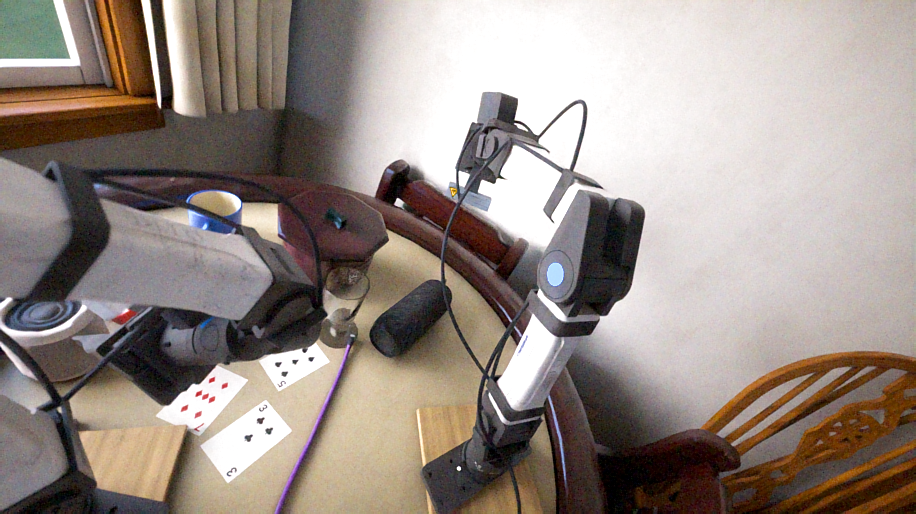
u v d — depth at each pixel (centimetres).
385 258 84.1
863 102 61.6
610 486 85.0
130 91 78.5
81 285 20.0
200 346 34.5
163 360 36.9
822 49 60.9
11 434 23.7
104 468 39.9
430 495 50.1
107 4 68.4
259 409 51.1
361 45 97.1
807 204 71.4
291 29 104.2
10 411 24.2
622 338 104.2
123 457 41.1
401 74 95.9
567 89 80.4
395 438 55.4
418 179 109.4
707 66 68.3
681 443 72.9
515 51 81.4
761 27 62.8
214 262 25.8
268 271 30.1
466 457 54.5
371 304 72.6
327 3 95.7
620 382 111.9
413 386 63.0
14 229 15.7
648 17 68.7
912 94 58.8
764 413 81.6
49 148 73.2
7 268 16.6
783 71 64.1
